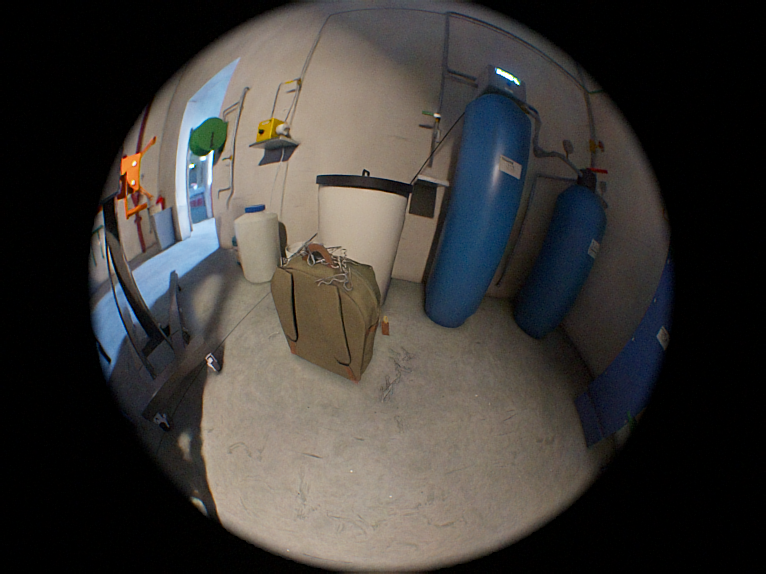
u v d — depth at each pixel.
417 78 0.486
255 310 0.709
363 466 0.271
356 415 0.417
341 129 0.730
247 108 0.555
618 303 0.315
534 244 0.906
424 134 0.706
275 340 0.598
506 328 0.860
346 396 0.470
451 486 0.200
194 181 14.031
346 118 0.688
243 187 0.944
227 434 0.211
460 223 0.592
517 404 0.427
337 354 0.411
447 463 0.276
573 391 0.376
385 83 0.532
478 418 0.408
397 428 0.392
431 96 0.554
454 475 0.234
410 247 1.079
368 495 0.187
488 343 0.747
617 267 0.341
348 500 0.164
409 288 1.116
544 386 0.471
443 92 0.483
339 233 0.585
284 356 0.547
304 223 1.074
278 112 0.631
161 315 0.392
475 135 0.410
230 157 0.736
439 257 0.734
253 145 0.602
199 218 2.771
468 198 0.533
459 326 0.847
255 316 0.676
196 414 0.192
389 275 0.796
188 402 0.204
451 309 0.737
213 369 0.374
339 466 0.260
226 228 1.151
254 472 0.150
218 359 0.420
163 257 0.866
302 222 1.072
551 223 0.636
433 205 0.923
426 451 0.321
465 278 0.650
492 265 0.607
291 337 0.462
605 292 0.461
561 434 0.210
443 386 0.537
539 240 0.881
